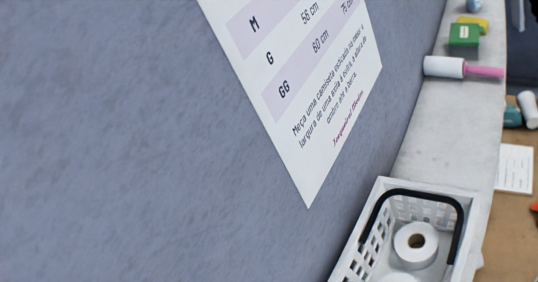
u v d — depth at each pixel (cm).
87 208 22.5
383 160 66.4
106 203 23.7
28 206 18.9
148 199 26.7
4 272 17.4
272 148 38.4
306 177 44.3
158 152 27.0
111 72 22.9
